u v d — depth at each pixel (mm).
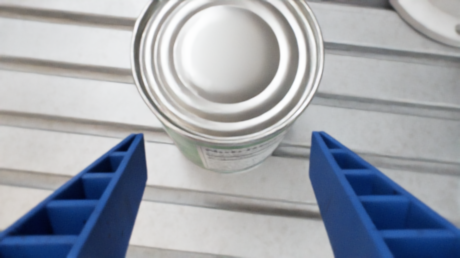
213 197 265
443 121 267
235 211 252
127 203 116
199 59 160
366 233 86
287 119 156
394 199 97
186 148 192
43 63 276
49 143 259
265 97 158
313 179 139
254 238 249
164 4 166
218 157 186
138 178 130
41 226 95
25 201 251
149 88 158
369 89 271
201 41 162
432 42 280
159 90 157
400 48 279
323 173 124
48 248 83
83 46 274
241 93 158
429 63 289
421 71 275
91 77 282
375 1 292
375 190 111
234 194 255
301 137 263
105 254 95
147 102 152
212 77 159
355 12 283
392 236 83
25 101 265
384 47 279
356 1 294
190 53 161
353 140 263
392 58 289
